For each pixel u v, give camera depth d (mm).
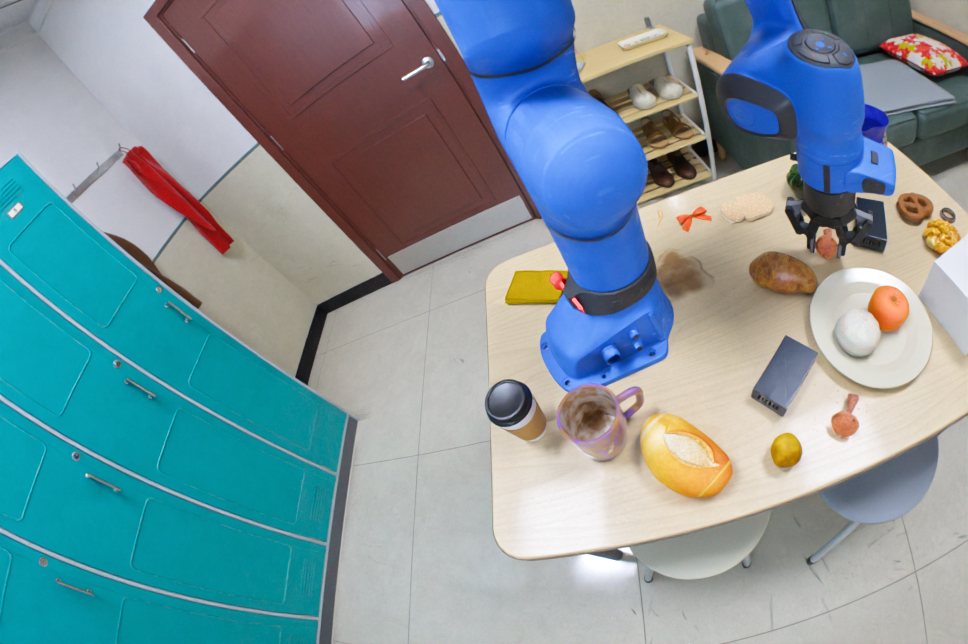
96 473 748
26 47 880
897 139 749
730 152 1401
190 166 1746
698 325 518
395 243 2216
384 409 1828
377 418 1817
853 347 340
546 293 686
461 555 1213
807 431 353
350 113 1614
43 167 1055
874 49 862
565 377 581
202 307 1787
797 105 272
